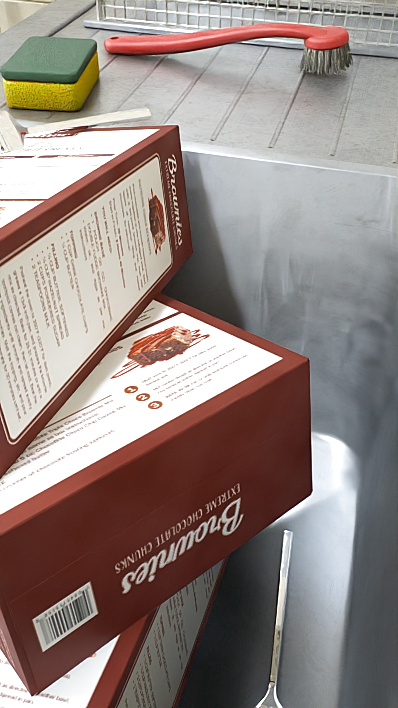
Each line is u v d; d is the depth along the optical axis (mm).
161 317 431
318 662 492
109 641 336
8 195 353
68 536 295
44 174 387
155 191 447
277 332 594
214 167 510
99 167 389
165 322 424
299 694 475
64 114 567
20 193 355
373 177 483
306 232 525
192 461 332
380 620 392
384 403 570
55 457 312
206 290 585
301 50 703
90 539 305
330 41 622
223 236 546
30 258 312
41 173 390
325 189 498
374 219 503
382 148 526
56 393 343
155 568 341
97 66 622
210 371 366
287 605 524
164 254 470
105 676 320
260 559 554
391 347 548
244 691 476
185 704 468
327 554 558
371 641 408
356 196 496
